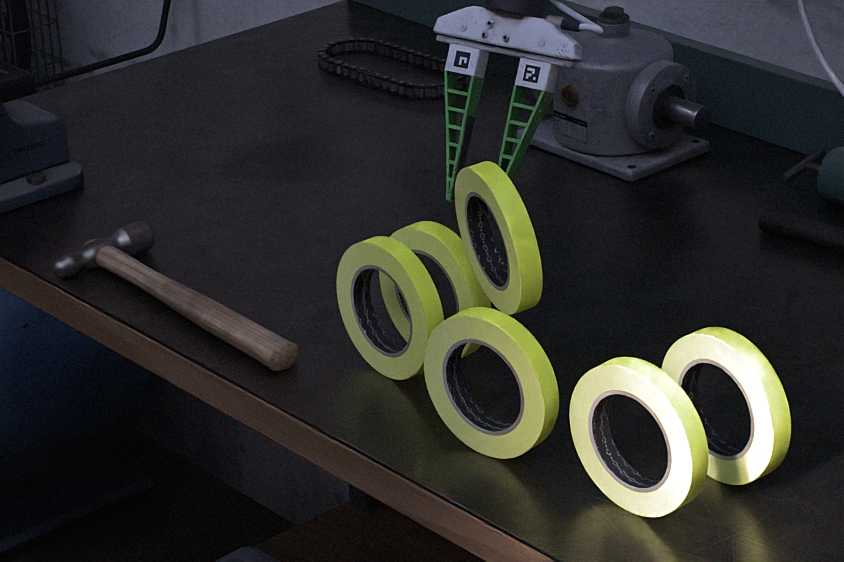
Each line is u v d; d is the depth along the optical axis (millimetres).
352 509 3096
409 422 1876
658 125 2318
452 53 1842
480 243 1846
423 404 1903
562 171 2346
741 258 2144
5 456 3067
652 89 2294
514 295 1786
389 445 1842
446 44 2706
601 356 1972
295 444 1908
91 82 2622
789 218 2173
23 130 2310
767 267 2125
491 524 1732
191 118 2511
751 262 2135
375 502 3096
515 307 1793
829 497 1752
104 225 2255
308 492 3349
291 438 1909
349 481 1863
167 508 3459
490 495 1767
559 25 1806
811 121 2344
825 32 2325
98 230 2245
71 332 3017
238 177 2357
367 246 1911
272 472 3408
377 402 1909
